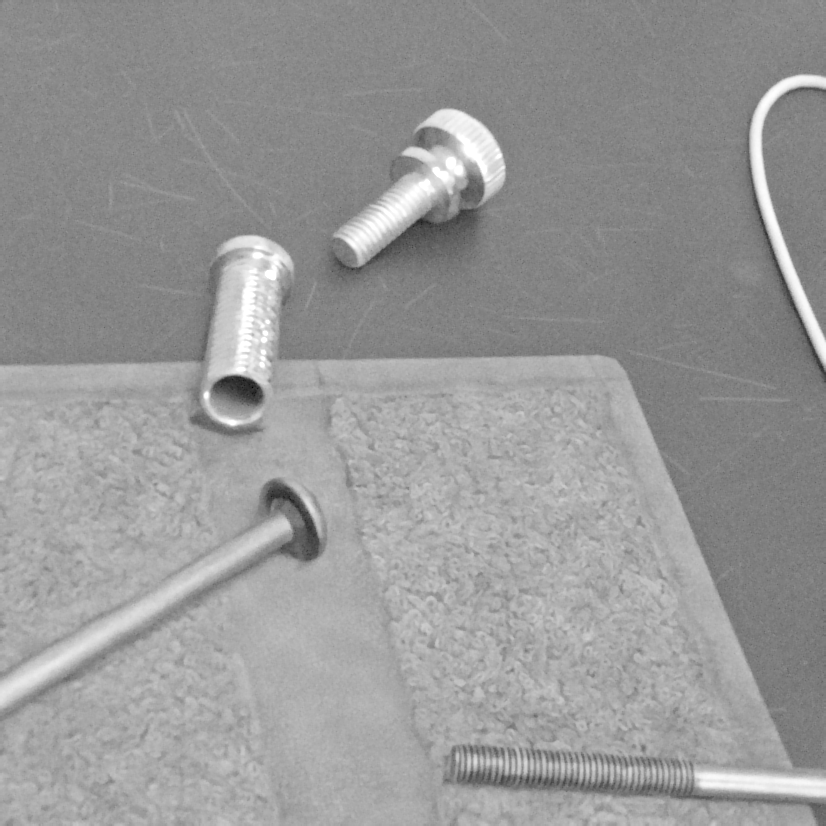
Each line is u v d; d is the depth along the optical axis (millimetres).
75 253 338
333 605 296
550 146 400
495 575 310
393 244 364
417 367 337
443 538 312
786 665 319
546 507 323
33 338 321
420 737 284
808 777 292
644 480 334
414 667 292
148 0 395
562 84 416
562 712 294
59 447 302
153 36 387
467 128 365
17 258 333
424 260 363
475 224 375
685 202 400
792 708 313
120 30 385
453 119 366
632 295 374
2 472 295
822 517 346
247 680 282
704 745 298
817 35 461
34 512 292
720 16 454
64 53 375
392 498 315
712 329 374
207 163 365
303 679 285
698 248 390
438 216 367
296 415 321
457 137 363
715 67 438
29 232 338
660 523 328
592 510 326
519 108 406
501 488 323
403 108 394
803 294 386
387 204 358
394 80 400
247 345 310
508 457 329
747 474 348
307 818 269
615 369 352
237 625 288
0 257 332
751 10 460
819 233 406
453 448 326
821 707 315
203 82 381
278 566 298
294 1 409
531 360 347
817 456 357
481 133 365
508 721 290
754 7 462
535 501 323
